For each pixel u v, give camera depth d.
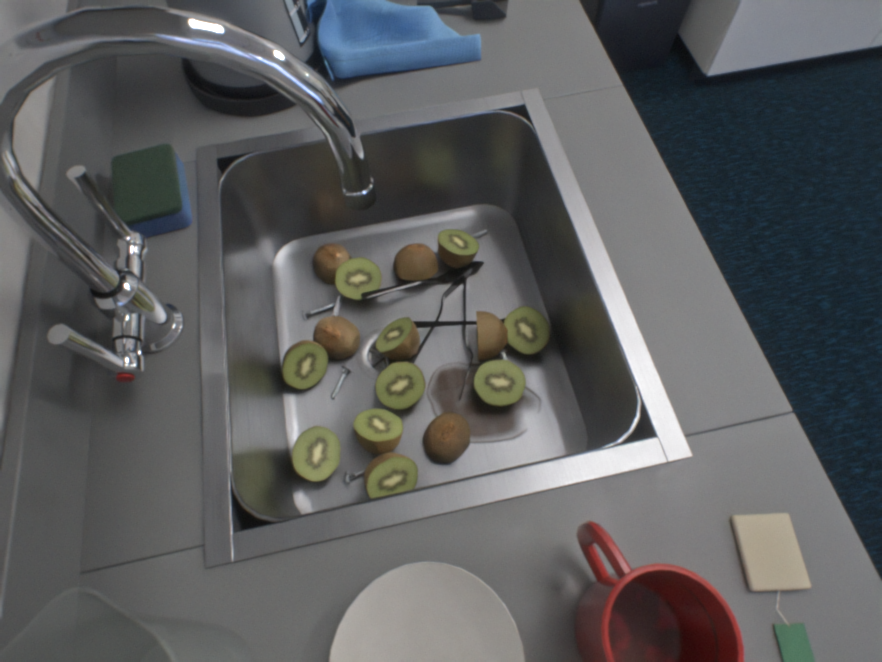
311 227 0.750
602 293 0.538
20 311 0.461
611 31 1.817
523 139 0.662
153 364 0.519
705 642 0.366
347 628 0.406
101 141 0.623
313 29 0.656
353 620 0.409
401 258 0.712
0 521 0.381
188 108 0.669
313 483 0.624
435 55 0.677
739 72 1.974
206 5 0.558
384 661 0.404
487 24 0.725
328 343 0.663
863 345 1.495
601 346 0.552
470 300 0.725
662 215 0.581
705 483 0.458
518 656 0.395
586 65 0.685
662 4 1.766
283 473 0.596
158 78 0.694
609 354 0.536
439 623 0.414
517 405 0.658
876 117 1.862
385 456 0.592
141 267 0.501
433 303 0.725
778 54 1.847
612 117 0.645
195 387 0.508
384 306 0.725
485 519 0.450
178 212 0.569
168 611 0.426
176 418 0.495
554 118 0.647
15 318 0.453
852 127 1.844
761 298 1.566
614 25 1.798
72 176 0.445
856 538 0.437
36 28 0.276
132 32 0.280
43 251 0.482
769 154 1.801
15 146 0.499
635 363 0.505
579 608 0.405
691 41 1.906
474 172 0.728
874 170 1.761
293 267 0.754
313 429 0.612
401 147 0.668
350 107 0.663
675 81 1.962
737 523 0.438
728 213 1.701
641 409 0.508
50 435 0.438
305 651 0.412
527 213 0.709
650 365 0.504
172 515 0.458
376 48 0.657
